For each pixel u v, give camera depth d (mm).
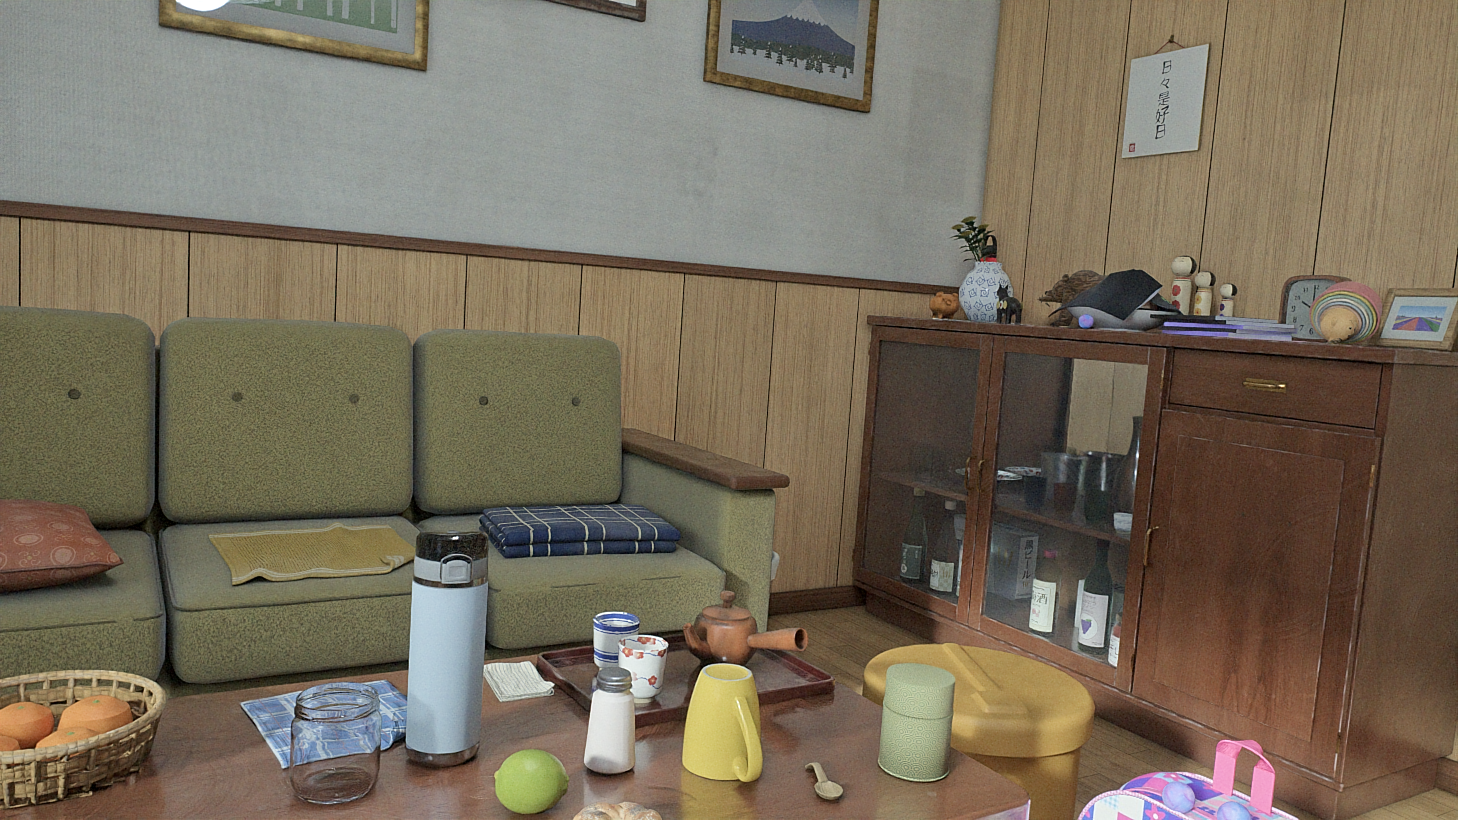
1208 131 2831
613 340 2924
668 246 2977
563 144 2784
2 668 1535
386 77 2537
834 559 3415
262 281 2449
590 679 1403
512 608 1926
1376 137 2455
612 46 2822
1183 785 1226
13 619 1548
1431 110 2353
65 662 1574
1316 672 2081
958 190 3502
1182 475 2345
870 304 3369
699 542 2298
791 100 3129
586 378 2558
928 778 1170
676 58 2922
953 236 3192
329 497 2240
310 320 2290
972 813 1107
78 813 984
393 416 2316
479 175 2679
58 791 1000
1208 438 2295
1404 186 2400
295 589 1758
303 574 1795
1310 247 2588
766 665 1505
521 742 1206
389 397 2314
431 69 2589
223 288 2409
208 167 2365
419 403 2385
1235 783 2273
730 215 3068
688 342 3046
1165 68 2938
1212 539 2280
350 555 1954
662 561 2135
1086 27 3190
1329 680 2063
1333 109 2545
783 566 3313
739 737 1142
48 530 1654
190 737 1161
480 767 1135
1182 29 2903
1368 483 2002
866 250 3336
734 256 3091
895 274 3407
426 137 2601
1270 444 2172
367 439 2286
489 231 2709
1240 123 2751
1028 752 1485
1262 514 2182
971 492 2925
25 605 1584
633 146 2887
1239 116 2754
